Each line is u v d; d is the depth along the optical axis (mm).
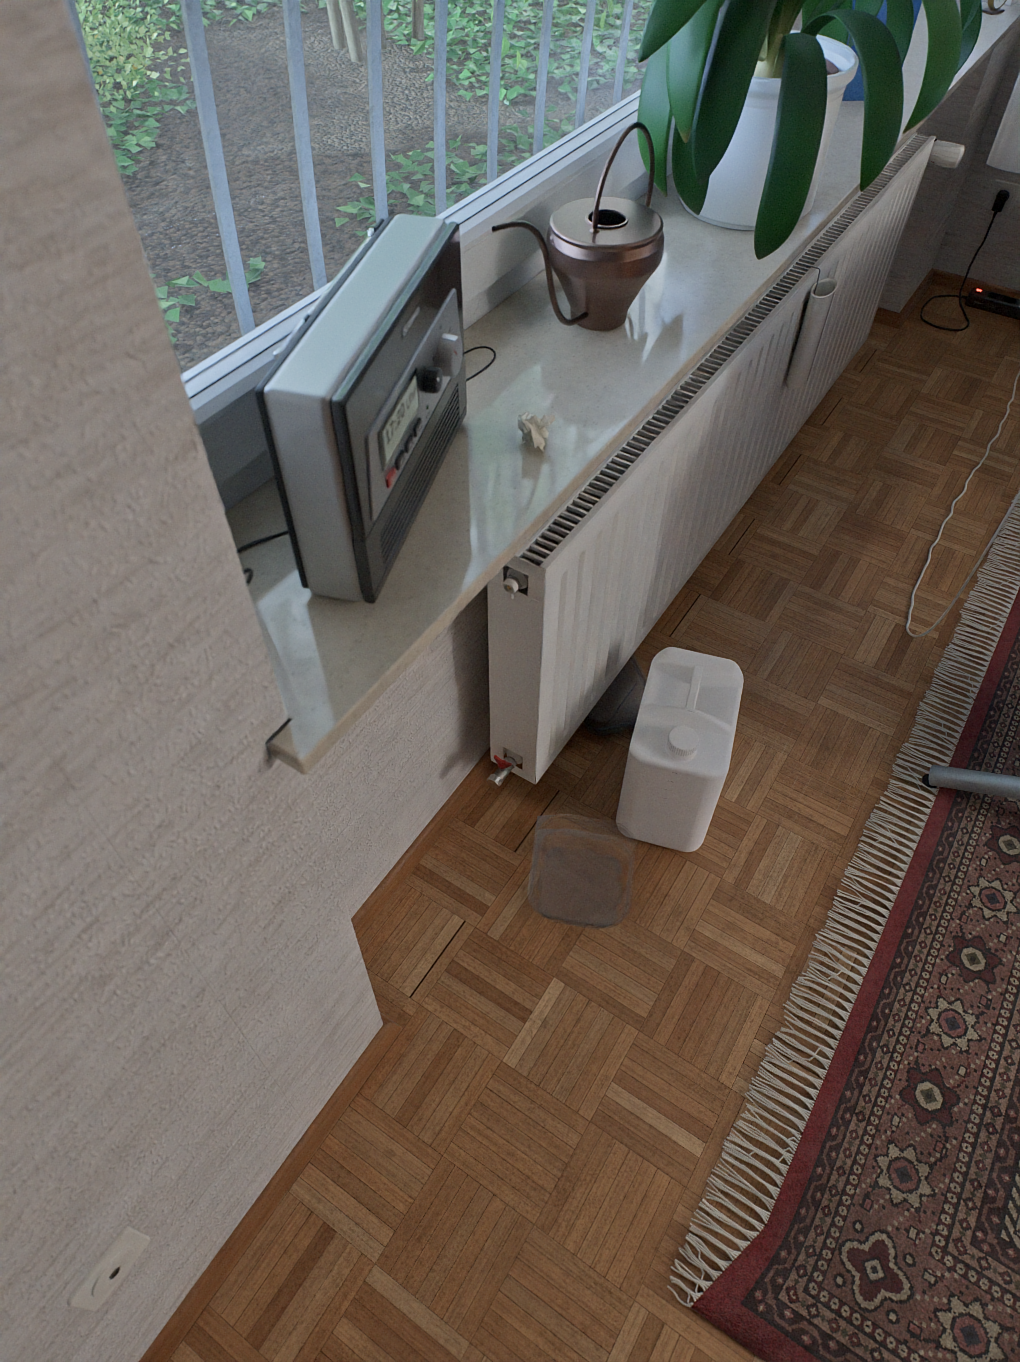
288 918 947
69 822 600
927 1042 1406
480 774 1716
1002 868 1601
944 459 2388
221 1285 1210
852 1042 1405
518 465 1011
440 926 1539
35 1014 656
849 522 2222
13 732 526
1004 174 2721
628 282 1114
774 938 1525
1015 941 1513
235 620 658
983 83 2341
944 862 1608
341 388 696
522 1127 1335
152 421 516
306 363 716
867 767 1751
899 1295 1194
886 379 2637
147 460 525
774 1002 1455
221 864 786
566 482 991
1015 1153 1305
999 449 2416
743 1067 1390
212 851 765
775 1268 1213
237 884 825
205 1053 917
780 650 1948
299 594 878
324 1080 1270
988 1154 1304
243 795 769
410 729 1382
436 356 888
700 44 1053
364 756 1286
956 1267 1215
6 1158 702
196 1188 1046
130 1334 1065
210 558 606
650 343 1179
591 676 1566
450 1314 1188
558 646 1352
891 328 2825
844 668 1915
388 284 800
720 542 2174
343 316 763
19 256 411
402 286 803
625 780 1507
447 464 1012
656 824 1554
